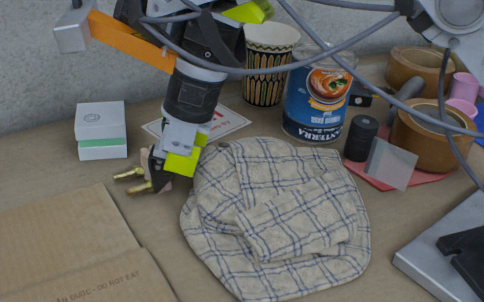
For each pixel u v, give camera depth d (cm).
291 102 63.1
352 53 62.0
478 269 45.5
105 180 56.5
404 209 55.8
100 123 56.8
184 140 45.6
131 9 42.6
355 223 49.4
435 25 34.7
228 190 49.4
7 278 42.3
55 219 48.6
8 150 60.0
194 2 39.7
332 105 61.0
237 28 43.4
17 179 55.7
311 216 48.1
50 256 44.7
